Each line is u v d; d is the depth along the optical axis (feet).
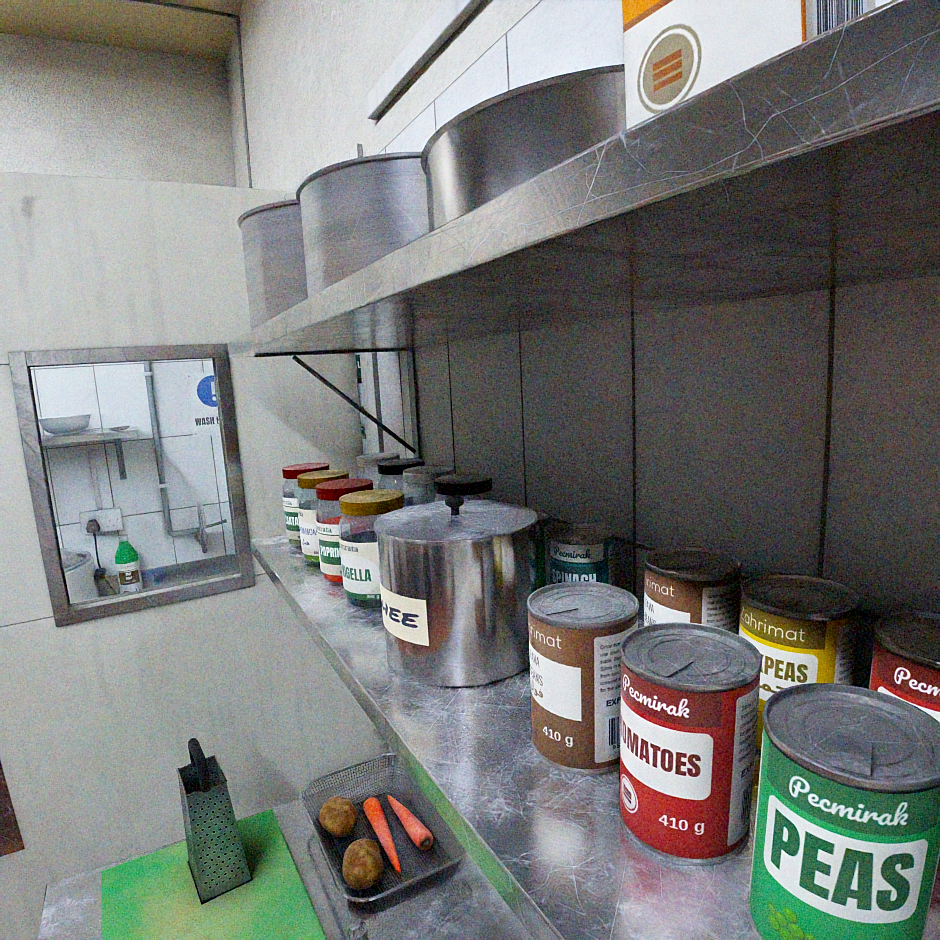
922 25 0.343
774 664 1.232
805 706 0.881
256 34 5.859
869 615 1.357
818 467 1.428
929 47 0.343
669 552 1.660
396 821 3.522
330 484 2.588
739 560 1.519
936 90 0.344
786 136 0.434
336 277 1.785
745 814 1.019
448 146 1.037
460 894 2.991
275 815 3.627
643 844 1.050
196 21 6.533
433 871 2.924
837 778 0.712
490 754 1.359
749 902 0.896
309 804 3.718
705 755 0.965
